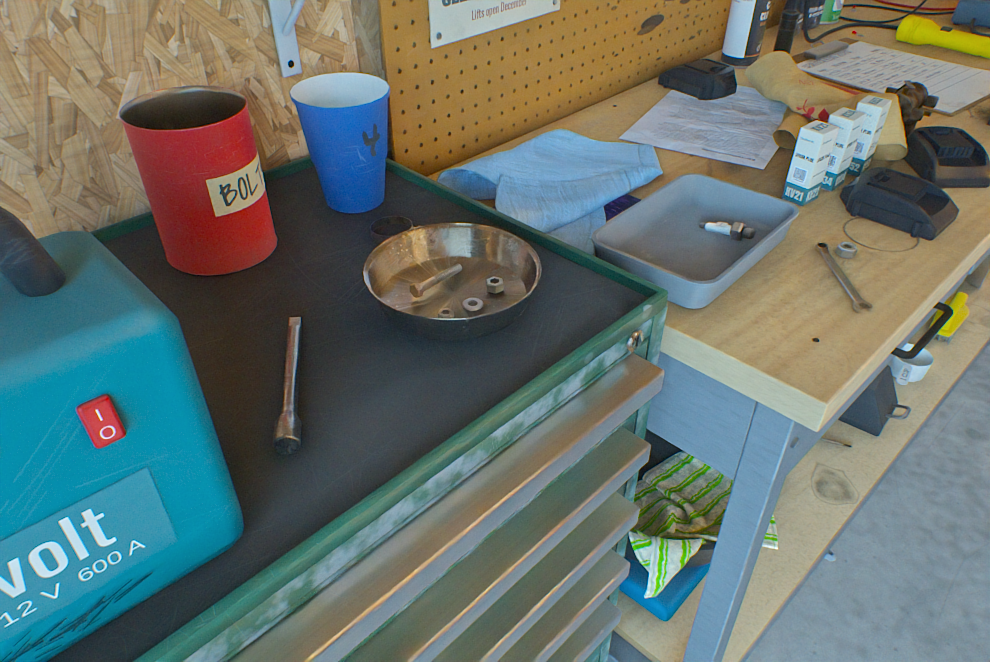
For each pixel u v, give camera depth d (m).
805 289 0.805
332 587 0.475
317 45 0.834
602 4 1.134
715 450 0.833
